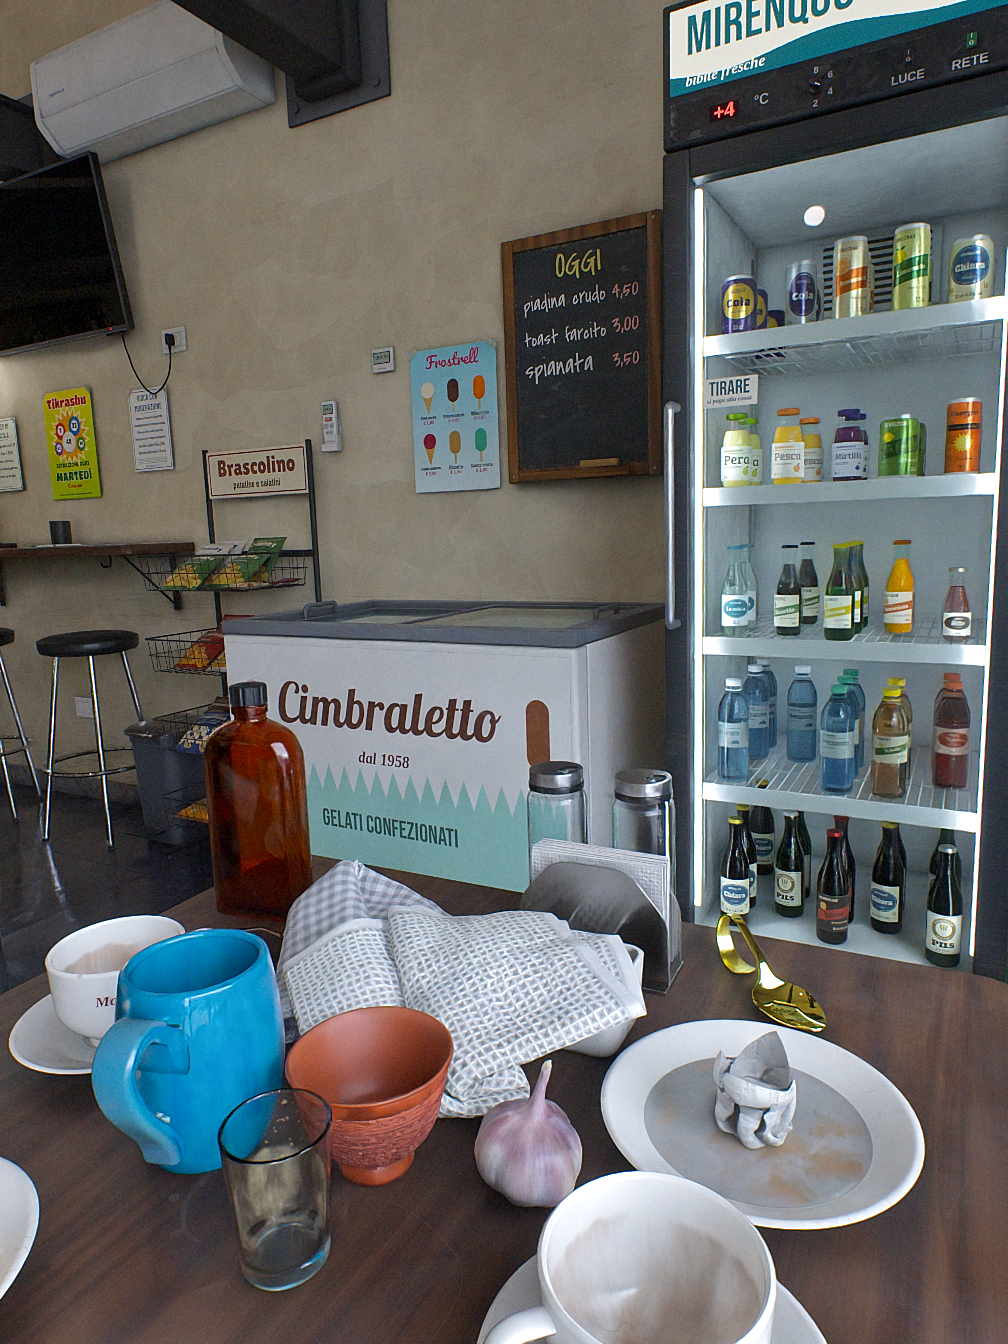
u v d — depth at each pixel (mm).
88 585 3529
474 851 1941
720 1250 350
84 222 3034
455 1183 454
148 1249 418
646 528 2355
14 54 3265
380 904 697
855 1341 359
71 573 3570
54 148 3019
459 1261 405
